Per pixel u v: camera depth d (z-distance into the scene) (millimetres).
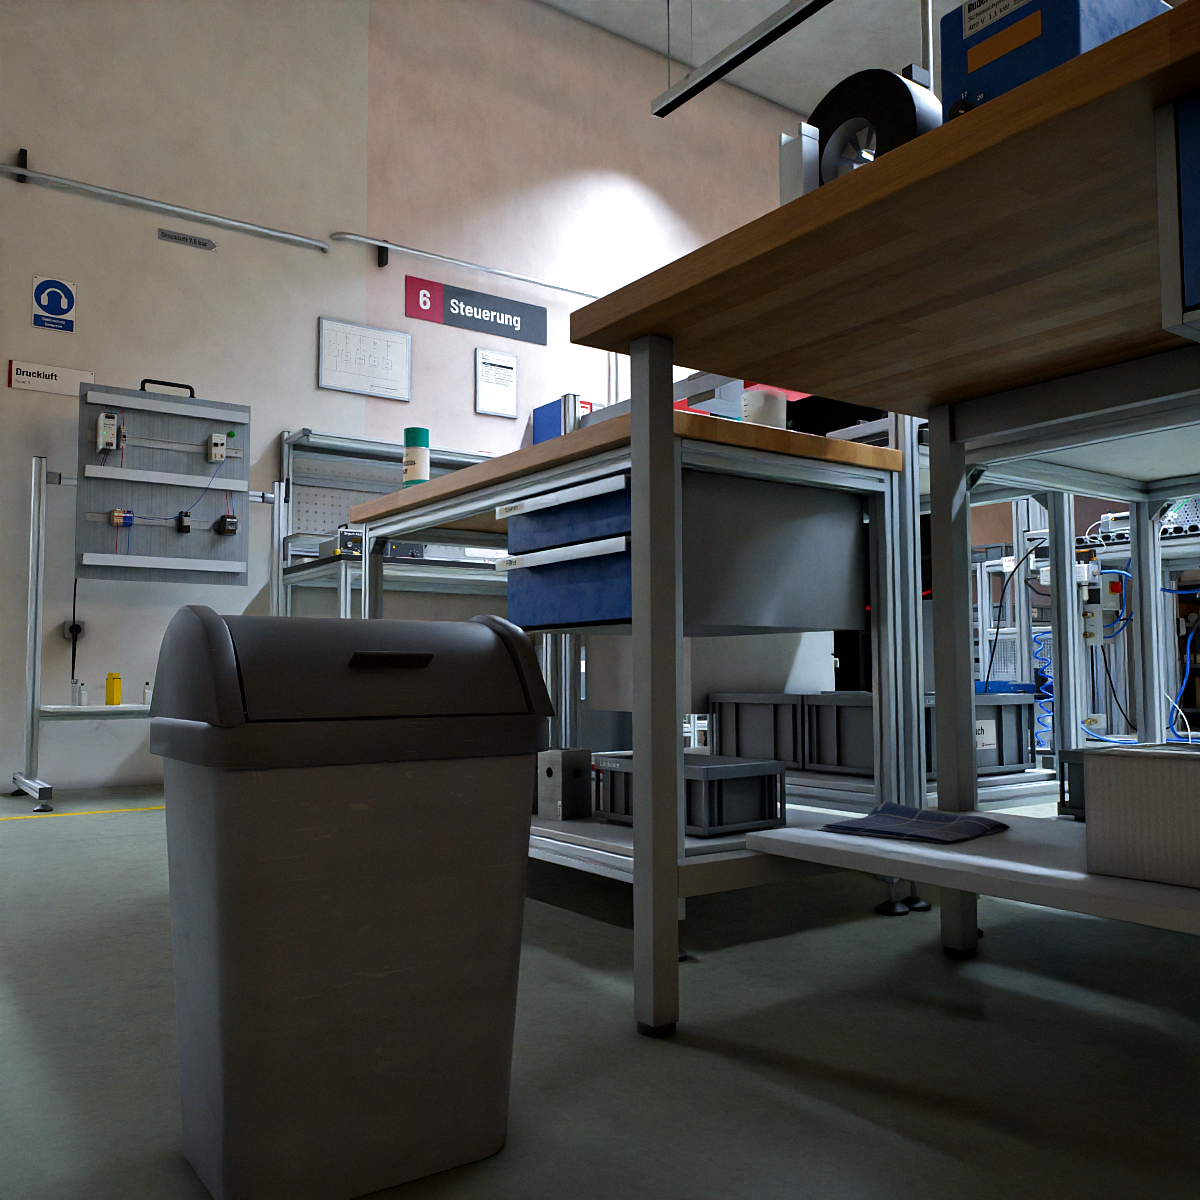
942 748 1649
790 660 2746
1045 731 3838
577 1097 1087
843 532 1937
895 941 1715
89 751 4141
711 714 2553
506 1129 982
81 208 4232
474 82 5331
